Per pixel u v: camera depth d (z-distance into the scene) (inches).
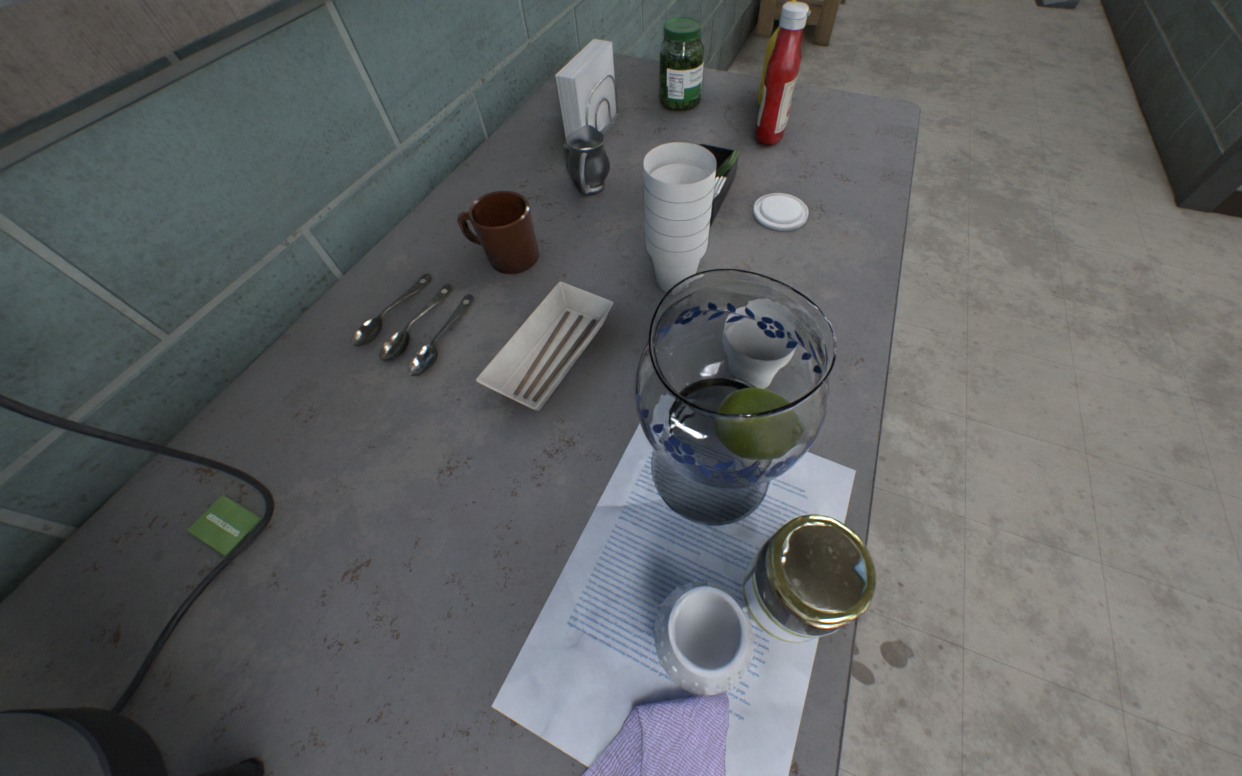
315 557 18.46
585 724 15.37
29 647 16.85
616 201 30.85
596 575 17.93
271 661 16.50
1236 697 38.86
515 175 32.64
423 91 29.88
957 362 58.16
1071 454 51.12
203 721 15.57
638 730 15.16
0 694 16.07
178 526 19.22
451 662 16.41
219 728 15.46
